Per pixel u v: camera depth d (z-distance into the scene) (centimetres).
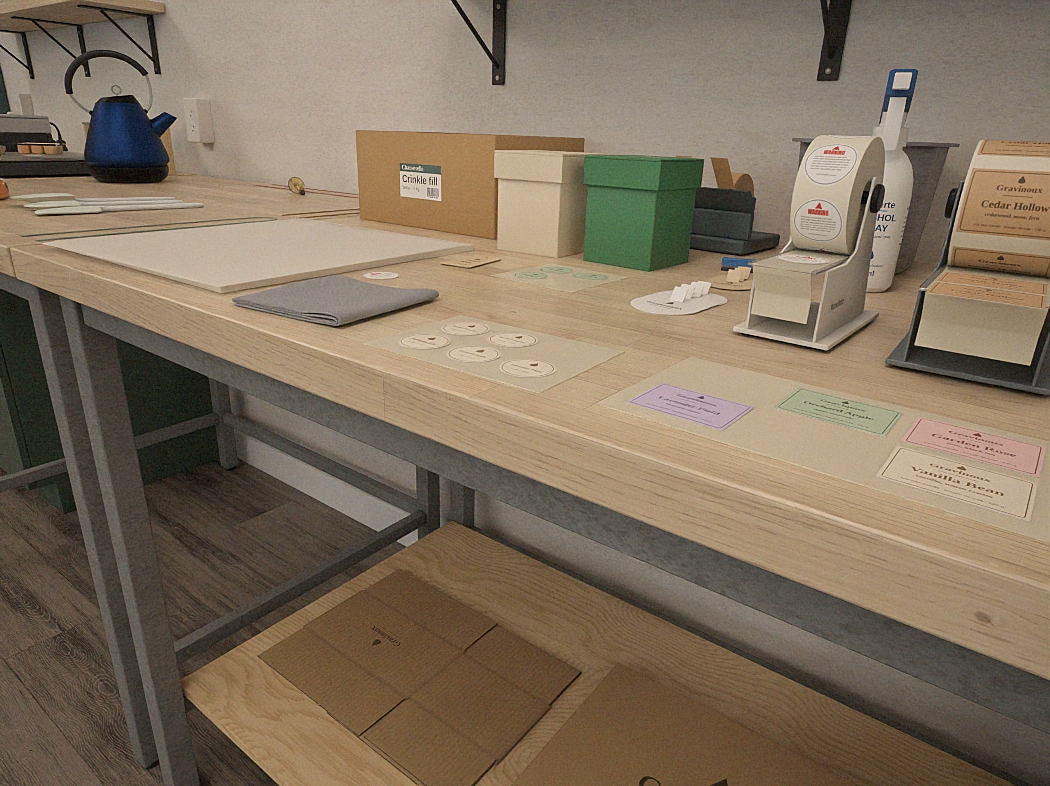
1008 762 104.4
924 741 104.0
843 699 111.3
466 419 40.5
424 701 104.8
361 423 53.4
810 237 54.1
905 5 87.3
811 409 39.6
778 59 97.8
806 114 97.5
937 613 27.0
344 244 84.8
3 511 192.4
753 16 98.3
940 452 34.8
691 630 125.7
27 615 152.8
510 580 135.0
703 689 110.0
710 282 73.3
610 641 119.7
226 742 123.3
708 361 47.7
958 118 87.0
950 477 32.0
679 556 38.4
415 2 134.3
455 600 127.5
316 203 135.4
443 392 41.2
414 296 59.5
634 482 34.3
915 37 87.5
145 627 98.1
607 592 135.3
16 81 257.6
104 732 124.4
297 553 178.2
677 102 108.3
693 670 113.8
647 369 45.8
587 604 128.9
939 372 45.9
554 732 101.1
